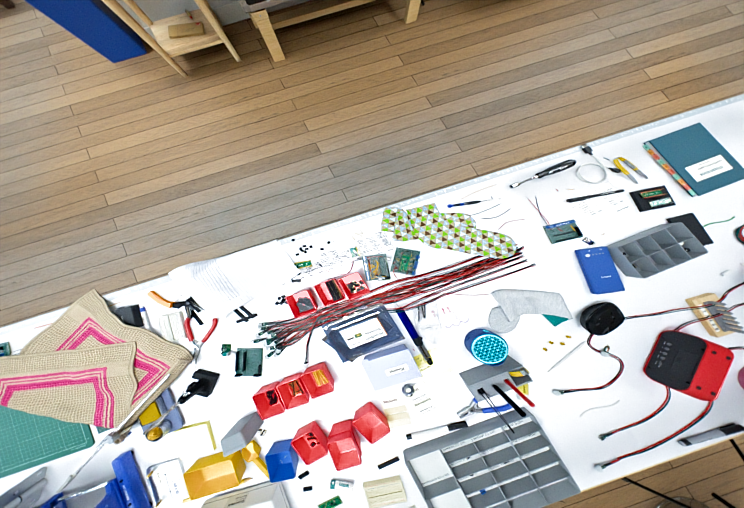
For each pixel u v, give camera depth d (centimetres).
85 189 134.5
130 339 48.3
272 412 44.4
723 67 137.6
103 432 46.5
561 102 136.4
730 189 51.3
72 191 134.5
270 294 50.0
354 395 46.6
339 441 43.8
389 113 137.7
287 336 47.1
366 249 51.0
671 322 47.4
